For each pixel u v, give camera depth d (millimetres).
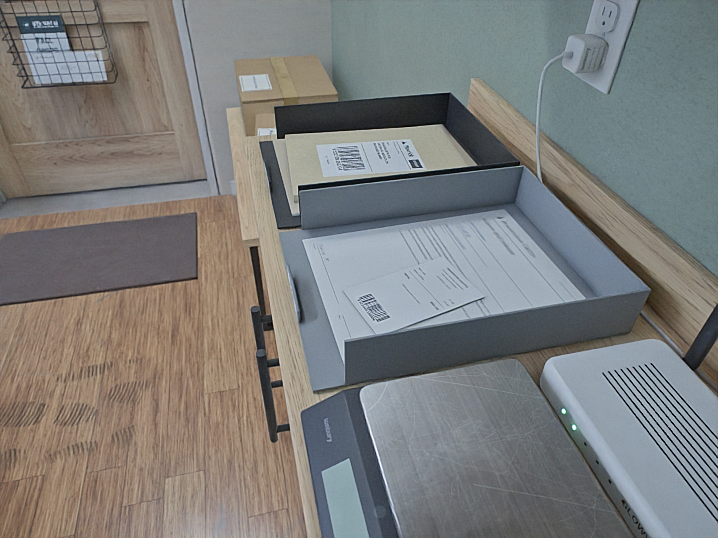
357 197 658
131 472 1377
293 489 1346
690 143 516
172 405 1539
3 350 1696
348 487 384
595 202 642
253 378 1619
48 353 1688
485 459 386
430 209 697
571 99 684
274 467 1392
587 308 496
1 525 1272
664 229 562
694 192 519
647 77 557
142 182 2471
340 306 558
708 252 513
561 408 448
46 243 2122
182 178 2506
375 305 558
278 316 554
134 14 2043
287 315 556
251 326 1792
